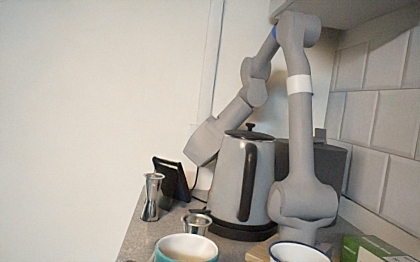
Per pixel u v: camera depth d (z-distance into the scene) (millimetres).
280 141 817
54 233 983
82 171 973
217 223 668
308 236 542
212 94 975
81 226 990
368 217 779
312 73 1024
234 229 651
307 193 539
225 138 689
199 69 982
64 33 927
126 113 970
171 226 676
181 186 806
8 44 913
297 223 537
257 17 986
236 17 978
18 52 918
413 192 636
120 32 944
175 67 973
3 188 952
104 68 949
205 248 414
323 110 1042
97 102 957
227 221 656
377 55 801
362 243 518
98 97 956
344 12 822
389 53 756
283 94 1021
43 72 931
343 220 859
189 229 450
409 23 711
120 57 951
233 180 656
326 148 781
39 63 927
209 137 804
